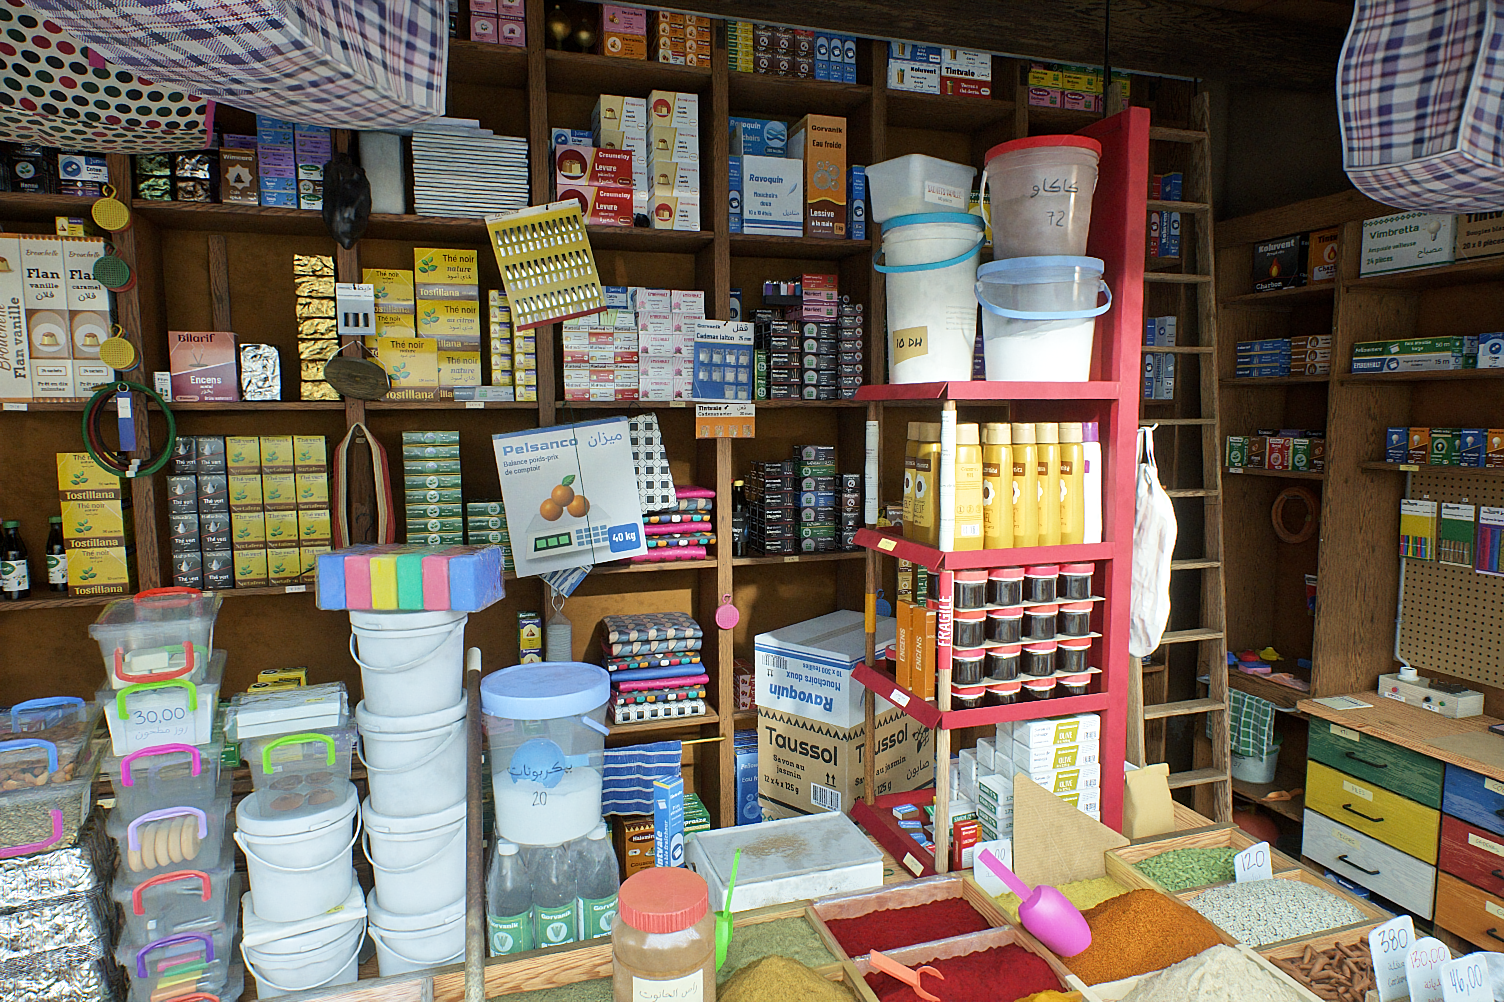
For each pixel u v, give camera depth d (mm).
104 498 2445
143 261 2496
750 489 3180
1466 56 1768
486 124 2906
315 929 1510
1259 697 3331
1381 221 2893
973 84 3094
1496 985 1461
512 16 2625
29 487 2623
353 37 1445
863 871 1797
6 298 2320
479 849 1396
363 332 2568
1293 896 1742
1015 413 2258
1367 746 2921
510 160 2671
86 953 1421
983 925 1733
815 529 3119
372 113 1634
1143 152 1861
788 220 2953
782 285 2976
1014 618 1887
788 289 2983
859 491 3144
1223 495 3538
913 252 1980
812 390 3075
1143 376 3417
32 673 2670
